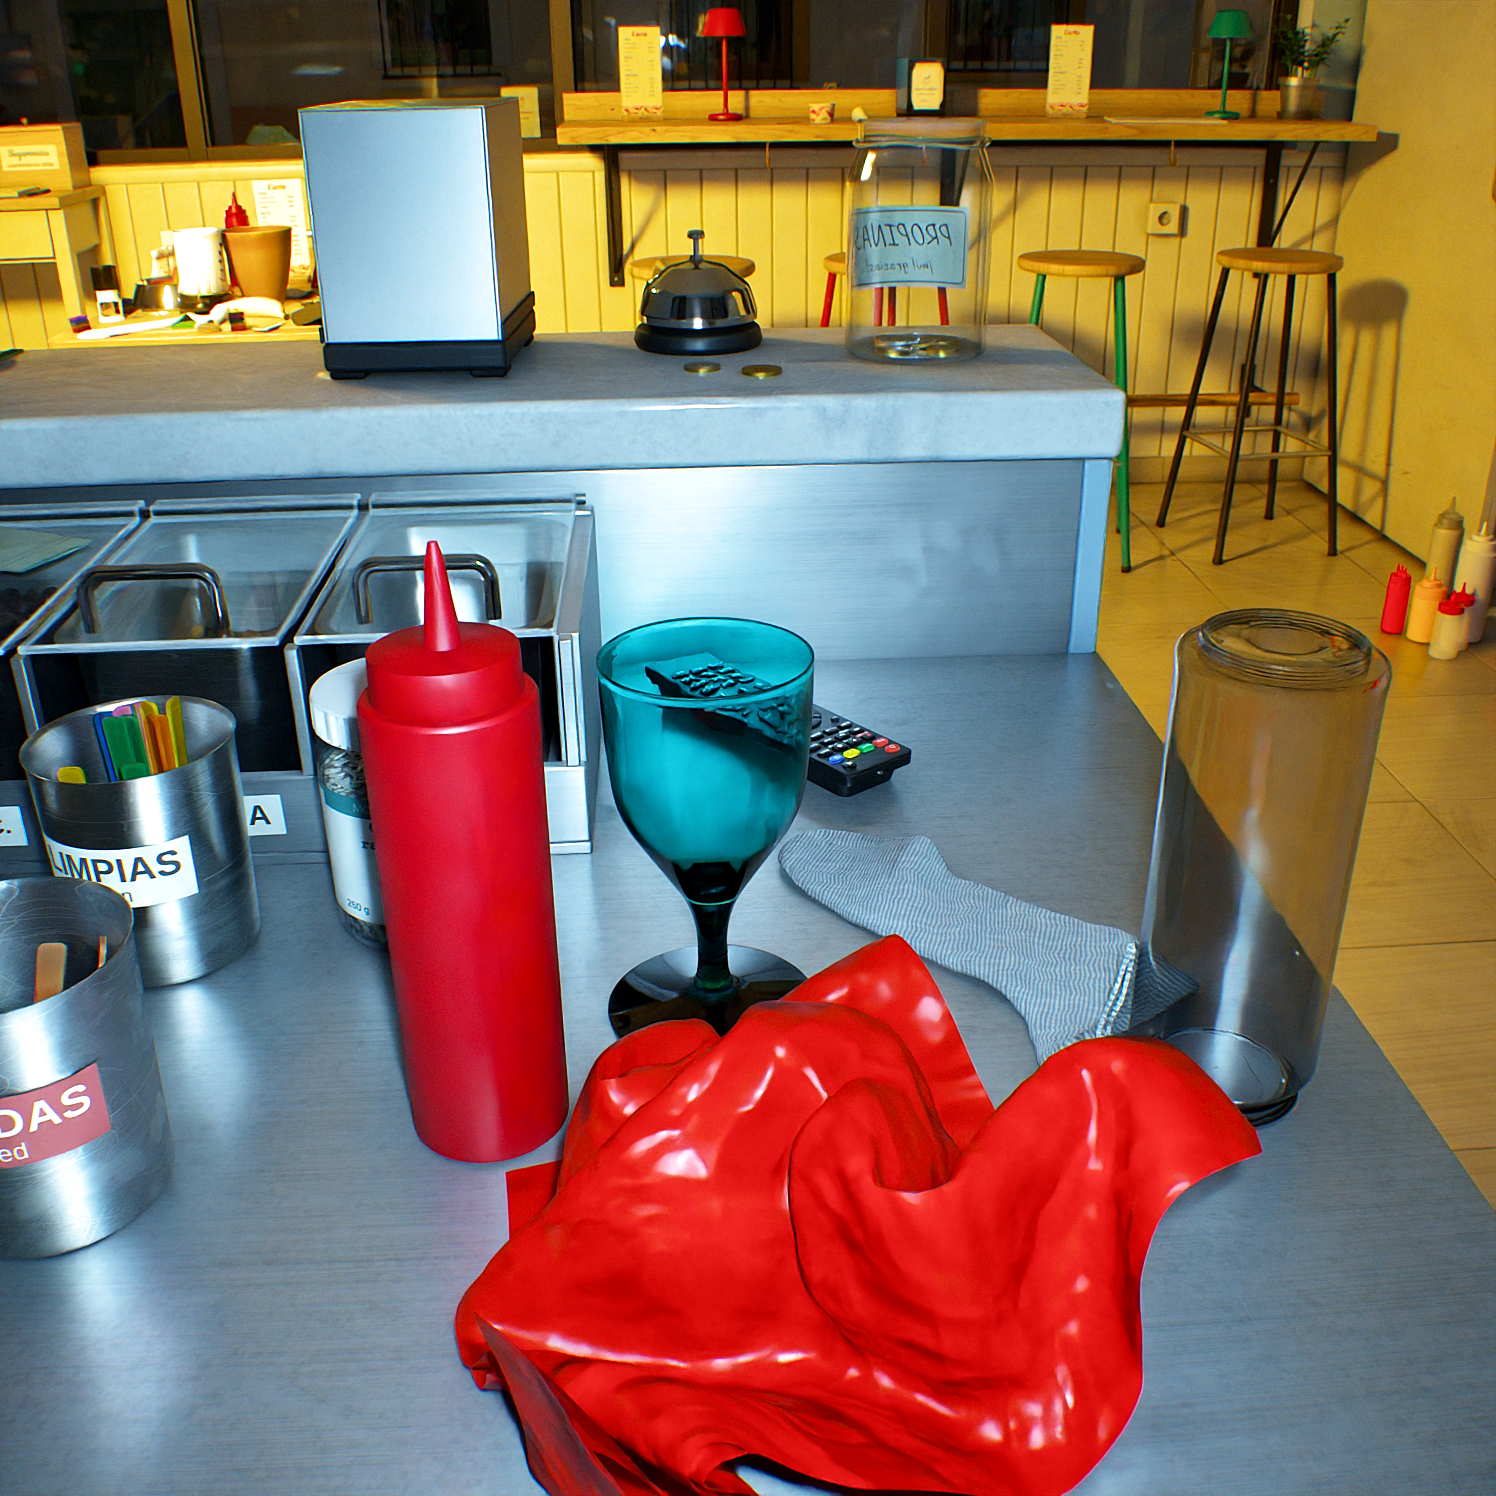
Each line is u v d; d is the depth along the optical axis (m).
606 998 0.586
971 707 0.835
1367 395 4.086
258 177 3.989
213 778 0.575
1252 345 3.656
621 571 0.867
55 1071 0.434
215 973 0.602
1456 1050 1.996
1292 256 3.689
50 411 0.819
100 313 2.978
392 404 0.819
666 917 0.639
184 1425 0.403
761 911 0.643
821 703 0.841
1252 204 4.192
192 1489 0.384
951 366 0.898
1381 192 3.943
